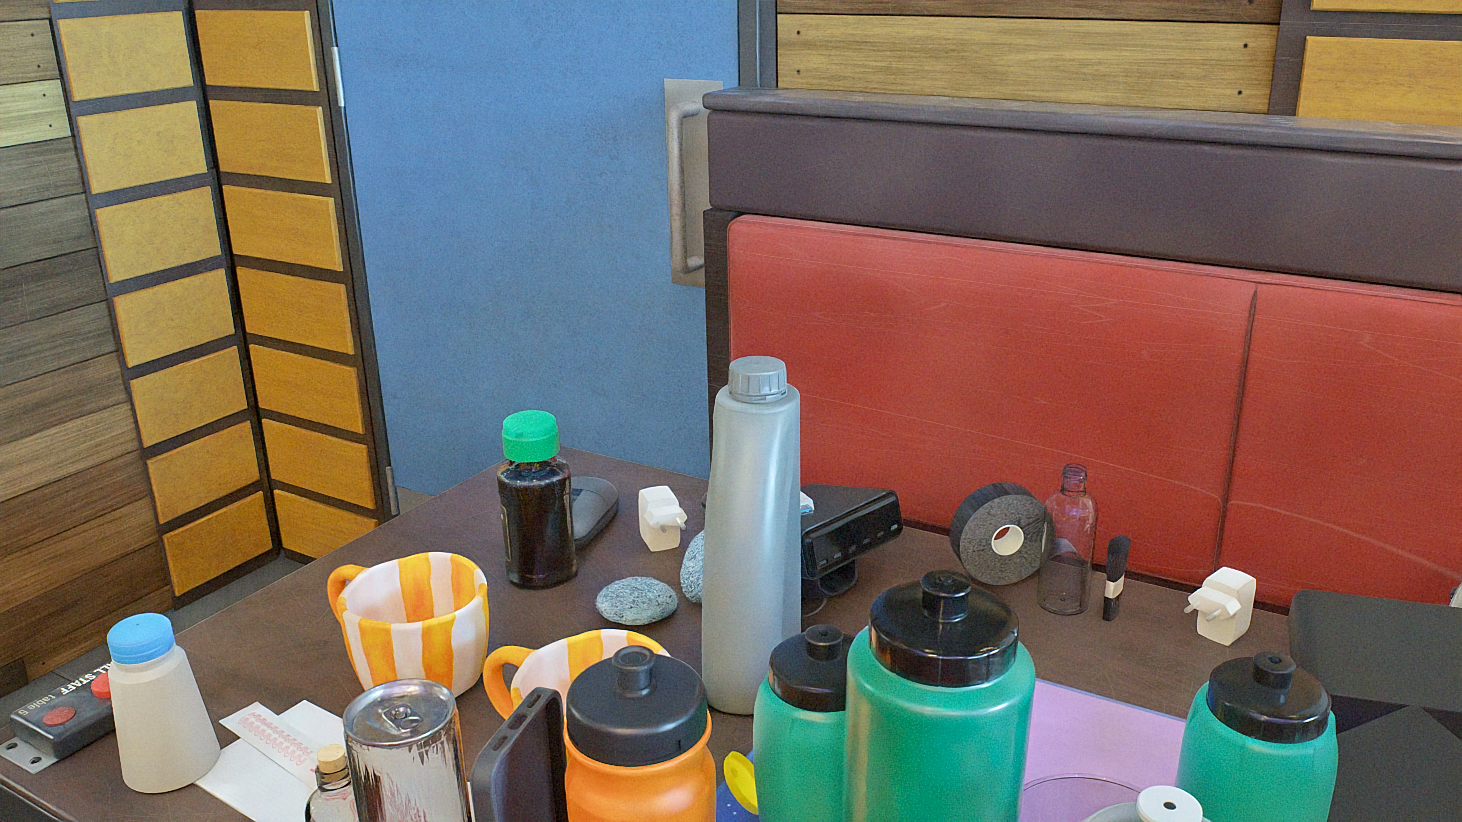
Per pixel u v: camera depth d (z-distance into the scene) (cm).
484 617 86.2
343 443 237.3
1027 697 49.8
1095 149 132.5
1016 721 49.5
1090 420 139.1
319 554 253.5
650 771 54.1
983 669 48.6
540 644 93.1
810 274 152.3
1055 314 137.3
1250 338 127.3
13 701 212.3
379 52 201.2
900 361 149.4
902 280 146.1
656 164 179.6
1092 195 134.3
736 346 162.6
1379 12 125.2
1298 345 124.6
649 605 94.8
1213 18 134.6
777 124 151.9
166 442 233.2
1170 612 96.0
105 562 227.0
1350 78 127.7
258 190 226.4
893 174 145.9
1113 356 135.2
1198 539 137.2
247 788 77.1
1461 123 123.7
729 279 160.6
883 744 49.9
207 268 234.6
